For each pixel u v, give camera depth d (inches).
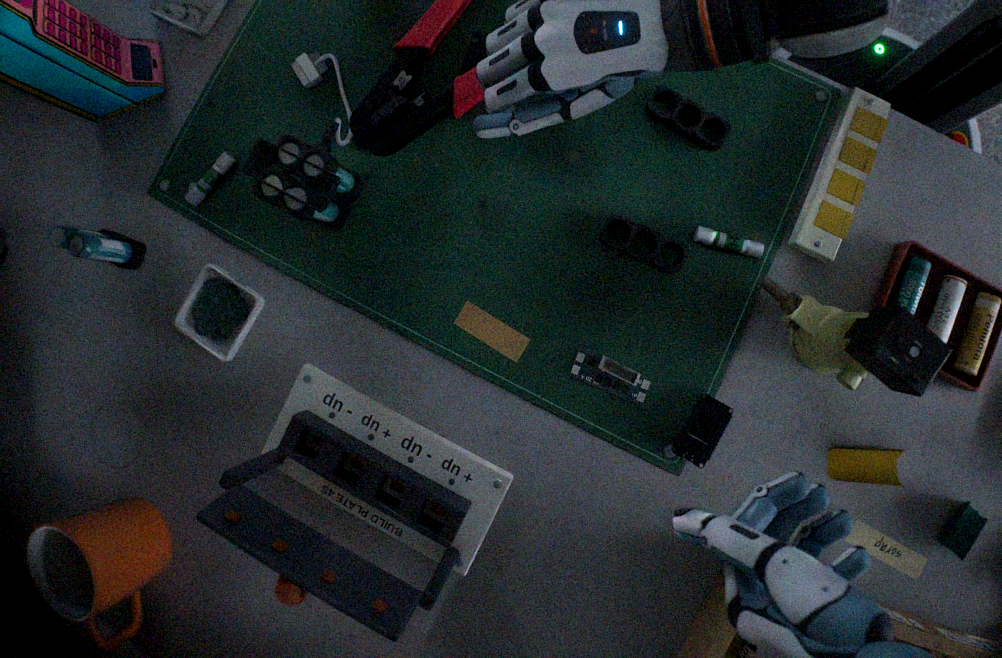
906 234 17.15
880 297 16.46
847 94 17.74
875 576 15.53
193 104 19.03
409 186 18.06
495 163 18.05
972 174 17.34
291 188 15.52
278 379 17.35
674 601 15.75
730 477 16.26
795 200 17.41
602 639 15.66
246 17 19.38
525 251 17.55
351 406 16.73
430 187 18.03
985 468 15.85
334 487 16.36
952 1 55.47
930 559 15.50
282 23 19.25
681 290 17.13
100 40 16.66
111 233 17.88
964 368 15.65
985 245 16.96
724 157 17.73
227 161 18.03
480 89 17.70
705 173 17.68
